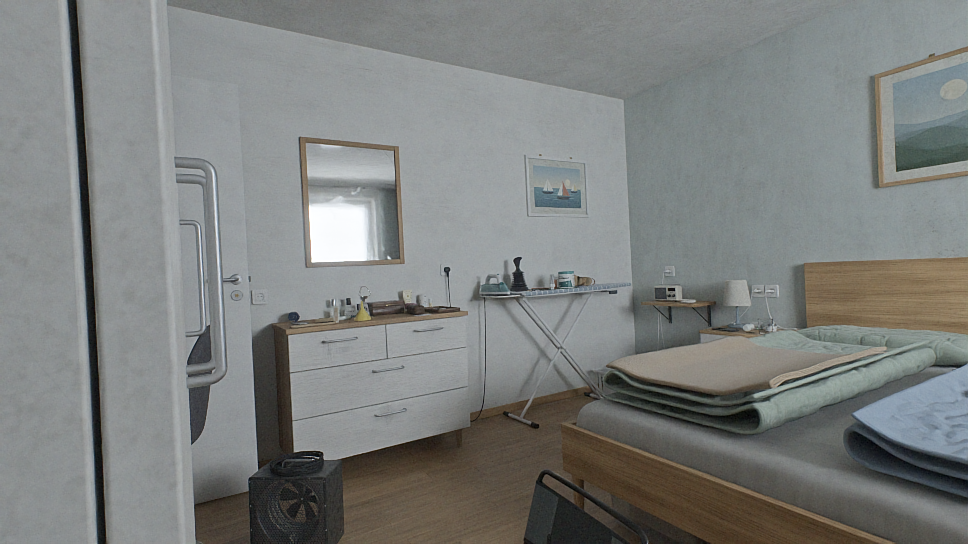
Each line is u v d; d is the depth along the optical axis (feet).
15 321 0.396
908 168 8.459
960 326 7.908
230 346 7.701
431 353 8.841
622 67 11.460
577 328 12.628
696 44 10.454
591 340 12.879
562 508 3.721
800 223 9.966
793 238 10.091
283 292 8.870
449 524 6.489
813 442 4.561
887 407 4.108
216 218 1.767
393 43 9.695
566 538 3.597
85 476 0.417
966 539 3.201
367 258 9.672
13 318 0.395
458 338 9.143
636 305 13.658
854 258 9.204
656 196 12.921
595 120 13.136
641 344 13.571
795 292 10.105
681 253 12.352
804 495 4.003
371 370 8.244
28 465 0.398
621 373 5.957
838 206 9.386
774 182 10.361
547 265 12.147
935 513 3.366
